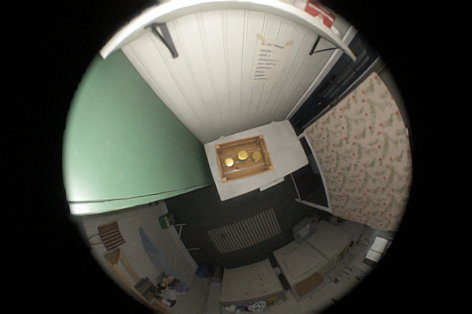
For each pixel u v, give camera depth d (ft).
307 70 1.166
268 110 2.590
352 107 0.846
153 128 0.815
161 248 2.465
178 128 1.554
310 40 0.459
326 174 2.214
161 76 0.701
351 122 1.014
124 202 0.285
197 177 1.807
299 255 2.724
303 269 1.731
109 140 0.250
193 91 1.218
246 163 2.473
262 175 2.453
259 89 1.655
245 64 1.014
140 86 0.532
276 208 4.802
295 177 4.449
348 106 0.930
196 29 0.329
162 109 1.056
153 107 0.829
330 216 4.498
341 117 1.222
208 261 3.844
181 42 0.417
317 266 1.474
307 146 4.837
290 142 2.669
